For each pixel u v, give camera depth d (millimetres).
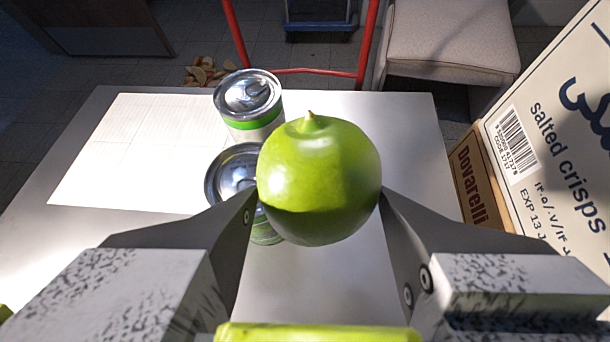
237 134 263
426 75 1216
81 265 65
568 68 232
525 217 274
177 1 2296
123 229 298
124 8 1538
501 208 314
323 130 104
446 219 86
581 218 214
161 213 306
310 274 261
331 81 1625
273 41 1889
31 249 292
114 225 301
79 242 293
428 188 303
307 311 244
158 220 301
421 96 382
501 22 1134
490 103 1228
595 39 210
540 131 259
